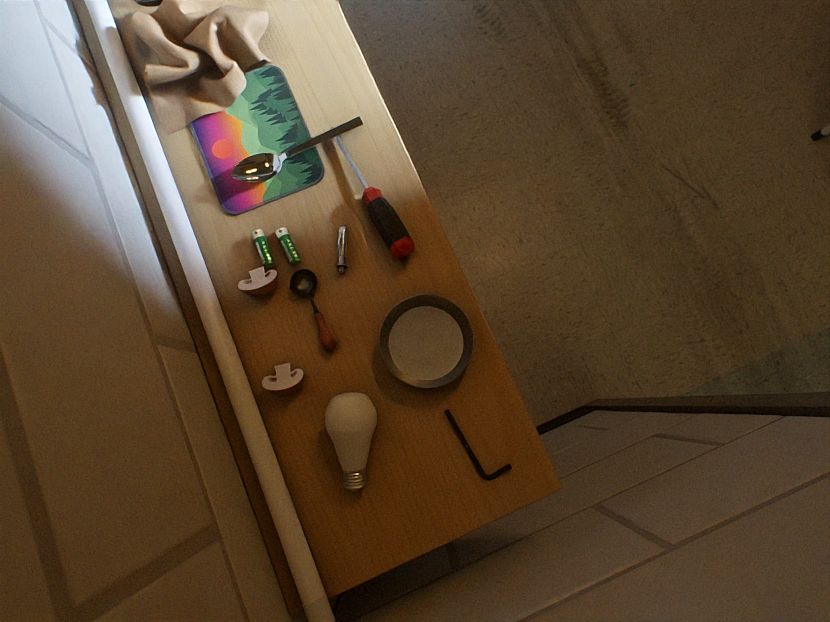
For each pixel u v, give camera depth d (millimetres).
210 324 581
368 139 653
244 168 630
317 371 596
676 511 540
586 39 1730
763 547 407
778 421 679
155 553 365
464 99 1685
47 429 312
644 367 1519
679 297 1561
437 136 1659
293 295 614
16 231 363
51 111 494
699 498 548
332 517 566
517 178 1632
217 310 590
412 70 1704
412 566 743
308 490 571
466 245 1589
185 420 499
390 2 1753
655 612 384
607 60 1715
